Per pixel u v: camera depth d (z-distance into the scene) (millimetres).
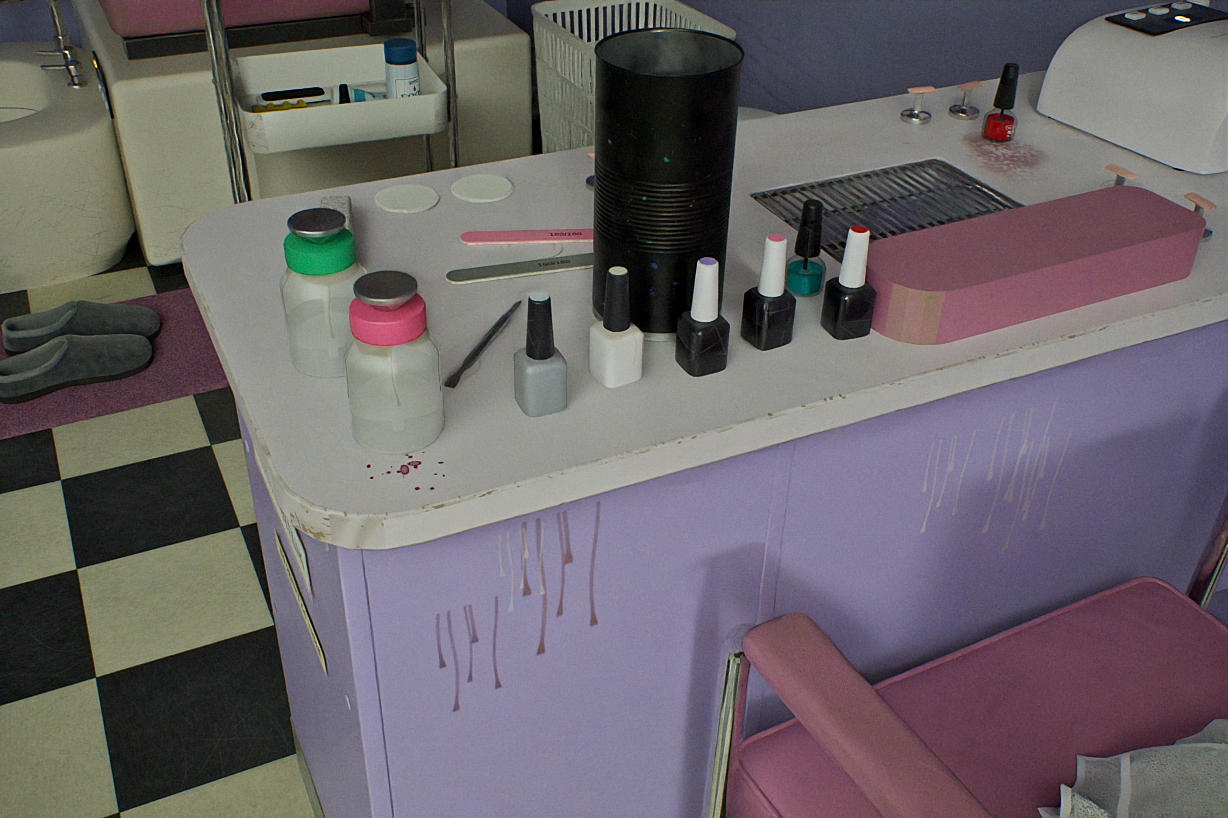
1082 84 1250
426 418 774
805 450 908
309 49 2493
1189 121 1161
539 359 800
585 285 973
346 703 885
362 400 760
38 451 2047
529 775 962
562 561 854
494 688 892
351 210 1038
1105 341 944
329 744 1073
